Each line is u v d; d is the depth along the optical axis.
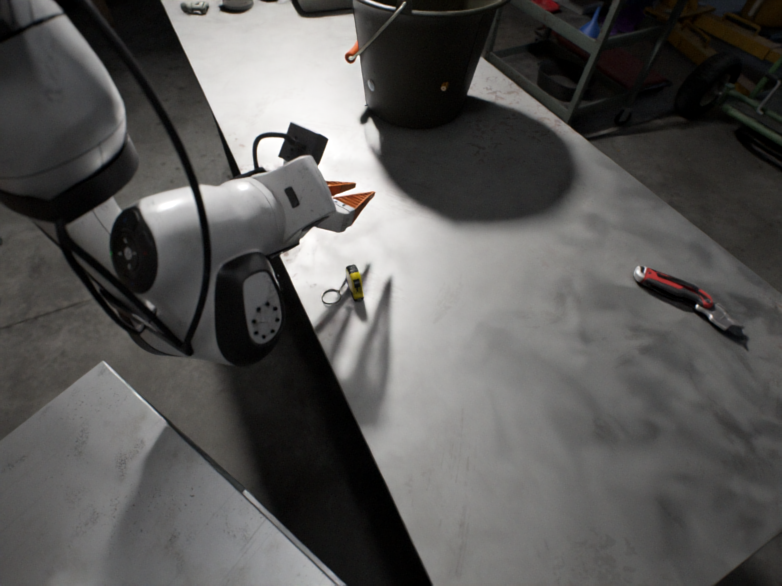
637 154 2.246
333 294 0.629
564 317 0.617
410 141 0.858
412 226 0.717
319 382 1.440
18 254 1.732
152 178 2.028
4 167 0.261
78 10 3.084
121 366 1.455
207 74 0.990
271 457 1.293
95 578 0.419
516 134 0.882
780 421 0.533
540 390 0.549
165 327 0.372
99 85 0.276
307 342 1.529
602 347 0.589
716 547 0.450
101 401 0.524
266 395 1.408
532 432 0.516
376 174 0.794
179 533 0.444
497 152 0.844
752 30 3.201
